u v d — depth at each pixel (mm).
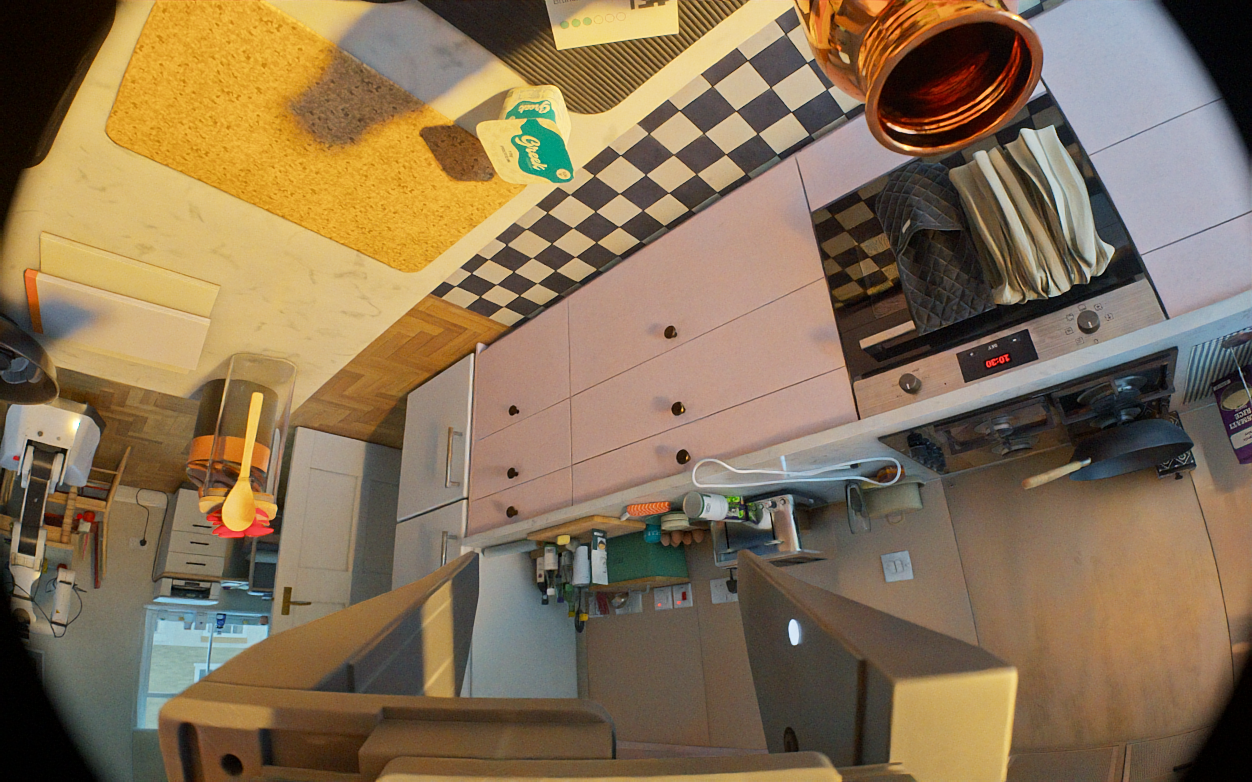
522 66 394
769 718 123
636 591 2351
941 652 84
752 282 1561
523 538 2105
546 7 355
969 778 77
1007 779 1141
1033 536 1469
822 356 1360
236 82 375
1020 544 1486
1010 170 1040
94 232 492
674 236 1823
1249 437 994
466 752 62
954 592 1568
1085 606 1341
